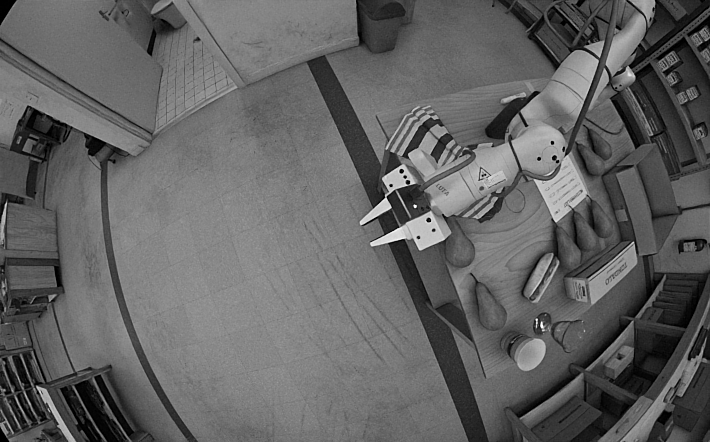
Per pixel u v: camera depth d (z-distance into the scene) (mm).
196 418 1237
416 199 287
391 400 1270
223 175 1428
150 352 1297
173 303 1342
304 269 1362
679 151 749
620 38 111
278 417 1256
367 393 1278
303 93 1482
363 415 1259
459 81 1485
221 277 1360
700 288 633
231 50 1125
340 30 1328
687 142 626
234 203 1407
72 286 1348
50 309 1306
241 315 1335
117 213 1418
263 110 1473
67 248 1394
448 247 525
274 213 1397
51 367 1178
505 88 622
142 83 1278
